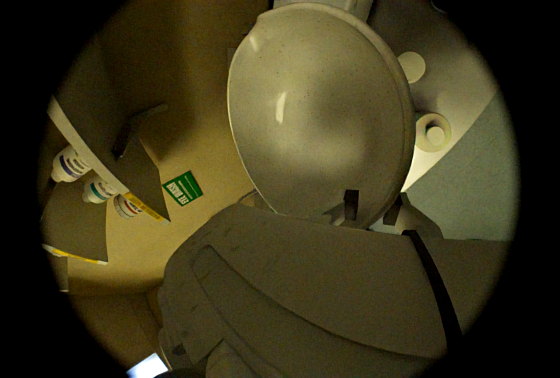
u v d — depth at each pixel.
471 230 0.350
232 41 0.227
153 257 0.585
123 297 0.430
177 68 0.198
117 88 0.116
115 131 0.117
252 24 0.208
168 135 0.312
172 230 0.602
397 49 0.125
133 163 0.170
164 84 0.204
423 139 0.128
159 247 0.586
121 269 0.375
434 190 0.636
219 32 0.185
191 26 0.132
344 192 0.081
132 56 0.096
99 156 0.072
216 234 0.064
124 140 0.136
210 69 0.261
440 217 0.625
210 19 0.142
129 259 0.410
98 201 0.110
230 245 0.054
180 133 0.341
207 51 0.213
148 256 0.540
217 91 0.331
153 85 0.184
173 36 0.127
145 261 0.536
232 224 0.070
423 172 0.221
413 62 0.102
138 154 0.206
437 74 0.092
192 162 0.456
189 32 0.143
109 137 0.098
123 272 0.395
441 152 0.163
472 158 0.298
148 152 0.289
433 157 0.185
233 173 0.699
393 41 0.119
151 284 0.747
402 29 0.084
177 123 0.311
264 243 0.051
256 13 0.180
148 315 0.539
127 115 0.176
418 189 0.763
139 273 0.534
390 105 0.055
